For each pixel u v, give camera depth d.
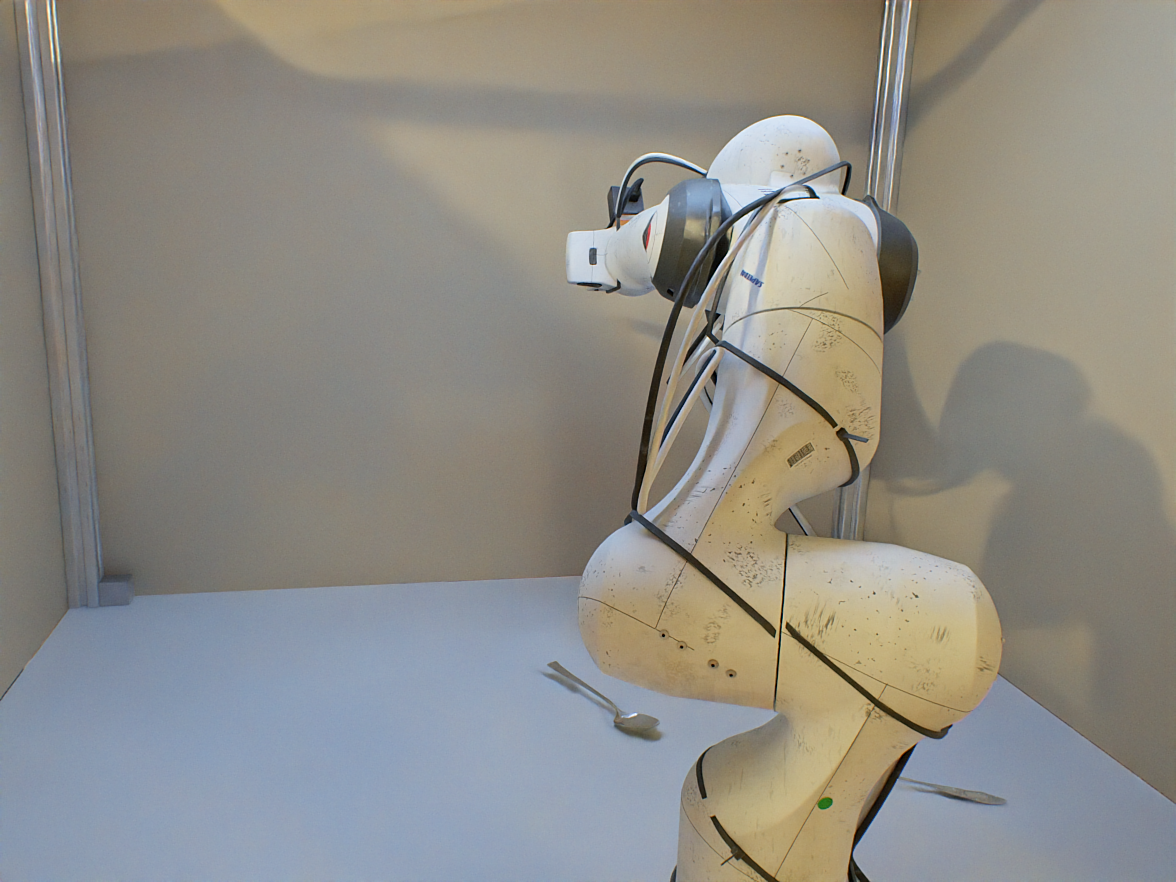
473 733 1.121
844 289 0.648
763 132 0.829
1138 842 0.969
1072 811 1.015
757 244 0.687
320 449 1.488
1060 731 1.176
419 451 1.521
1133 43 1.079
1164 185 1.039
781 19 1.491
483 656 1.316
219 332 1.420
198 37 1.331
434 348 1.491
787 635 0.565
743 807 0.601
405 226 1.442
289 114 1.376
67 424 1.376
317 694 1.199
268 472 1.480
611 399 1.568
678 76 1.477
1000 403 1.309
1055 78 1.200
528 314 1.509
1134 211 1.080
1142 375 1.071
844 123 1.548
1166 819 1.009
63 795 0.982
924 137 1.479
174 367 1.418
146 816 0.952
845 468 0.636
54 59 1.270
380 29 1.376
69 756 1.050
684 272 0.763
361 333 1.463
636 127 1.481
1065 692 1.196
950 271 1.417
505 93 1.430
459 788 1.014
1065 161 1.184
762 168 0.824
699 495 0.610
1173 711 1.038
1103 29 1.122
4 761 1.037
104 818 0.947
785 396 0.619
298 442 1.479
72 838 0.917
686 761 1.079
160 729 1.108
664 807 0.994
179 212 1.374
